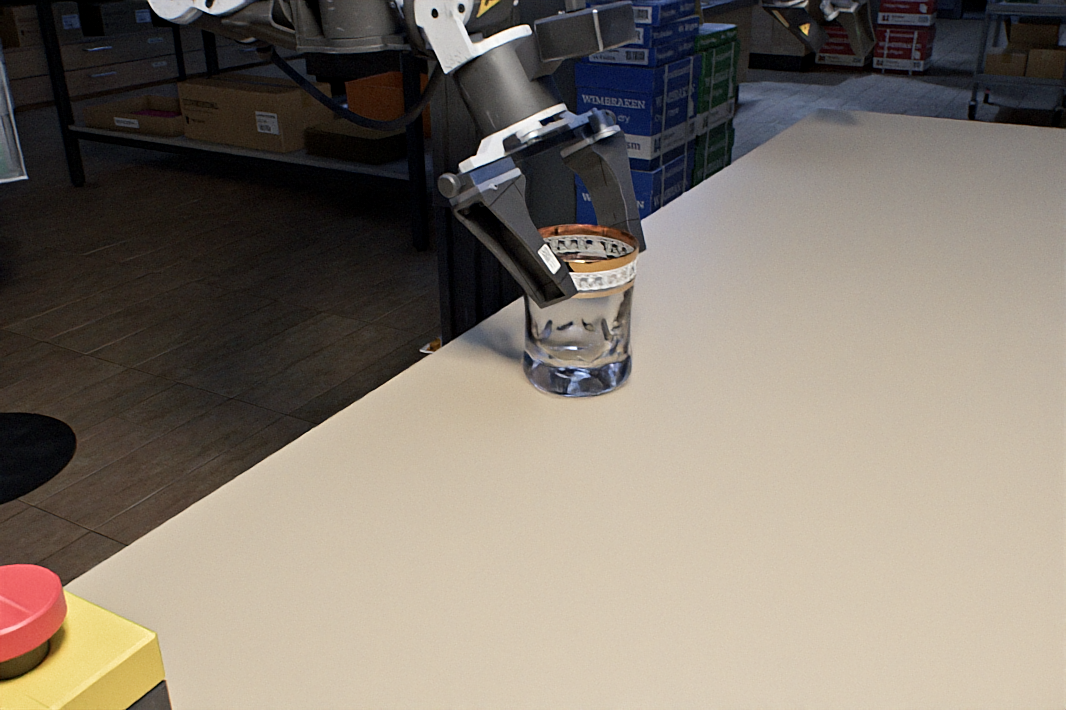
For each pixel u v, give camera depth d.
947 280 0.835
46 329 2.668
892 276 0.845
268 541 0.501
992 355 0.698
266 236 3.396
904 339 0.724
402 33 0.643
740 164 1.204
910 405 0.630
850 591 0.462
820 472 0.557
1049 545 0.493
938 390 0.649
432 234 3.403
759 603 0.454
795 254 0.899
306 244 3.313
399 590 0.465
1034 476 0.552
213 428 2.159
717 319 0.761
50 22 3.747
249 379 2.380
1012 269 0.858
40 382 2.373
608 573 0.475
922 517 0.516
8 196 3.884
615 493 0.539
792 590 0.463
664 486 0.545
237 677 0.413
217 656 0.425
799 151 1.263
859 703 0.397
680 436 0.596
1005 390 0.648
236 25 0.665
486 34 0.839
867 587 0.464
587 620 0.444
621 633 0.436
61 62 3.818
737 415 0.620
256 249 3.269
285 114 3.395
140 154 4.517
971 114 5.052
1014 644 0.428
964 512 0.520
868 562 0.482
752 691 0.404
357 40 0.635
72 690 0.332
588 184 0.669
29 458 2.012
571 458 0.573
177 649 0.429
